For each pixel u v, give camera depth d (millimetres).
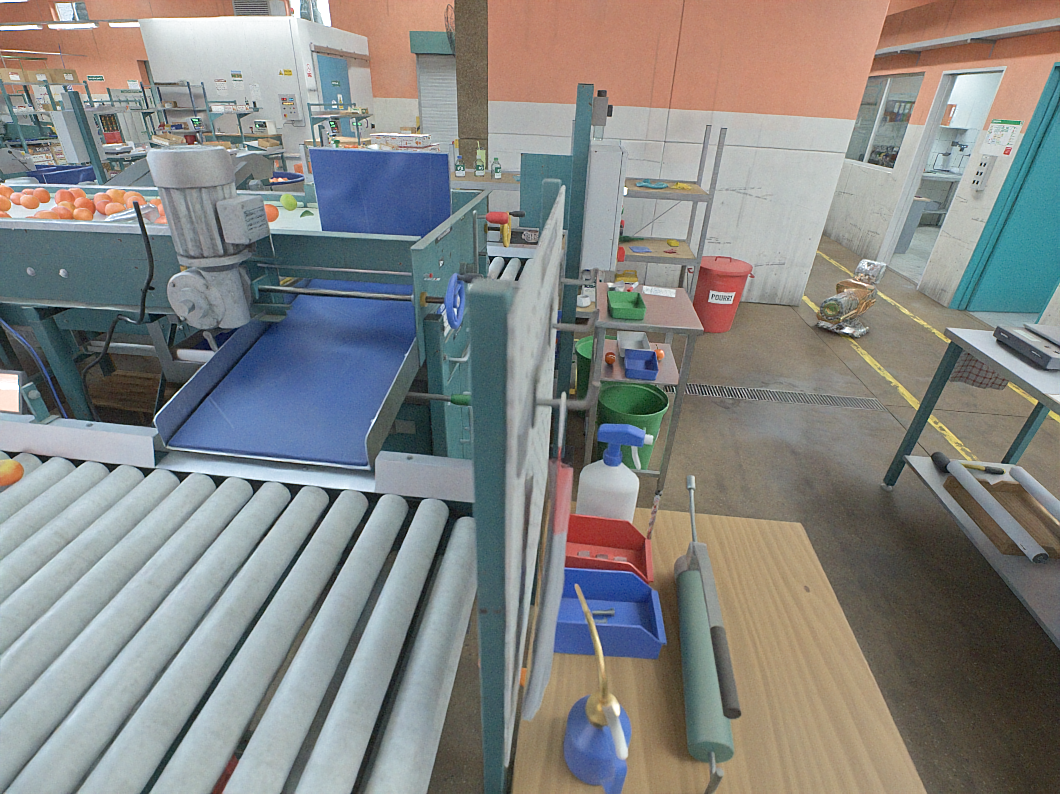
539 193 2282
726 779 616
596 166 1756
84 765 543
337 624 690
